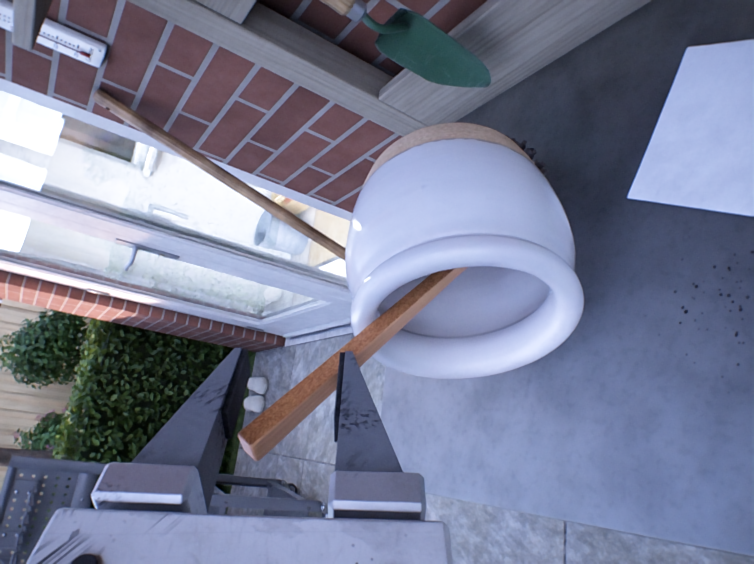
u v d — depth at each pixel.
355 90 0.721
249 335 3.045
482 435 0.559
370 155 1.001
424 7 0.654
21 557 1.962
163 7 0.616
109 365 3.127
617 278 0.476
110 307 2.667
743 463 0.357
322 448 2.487
